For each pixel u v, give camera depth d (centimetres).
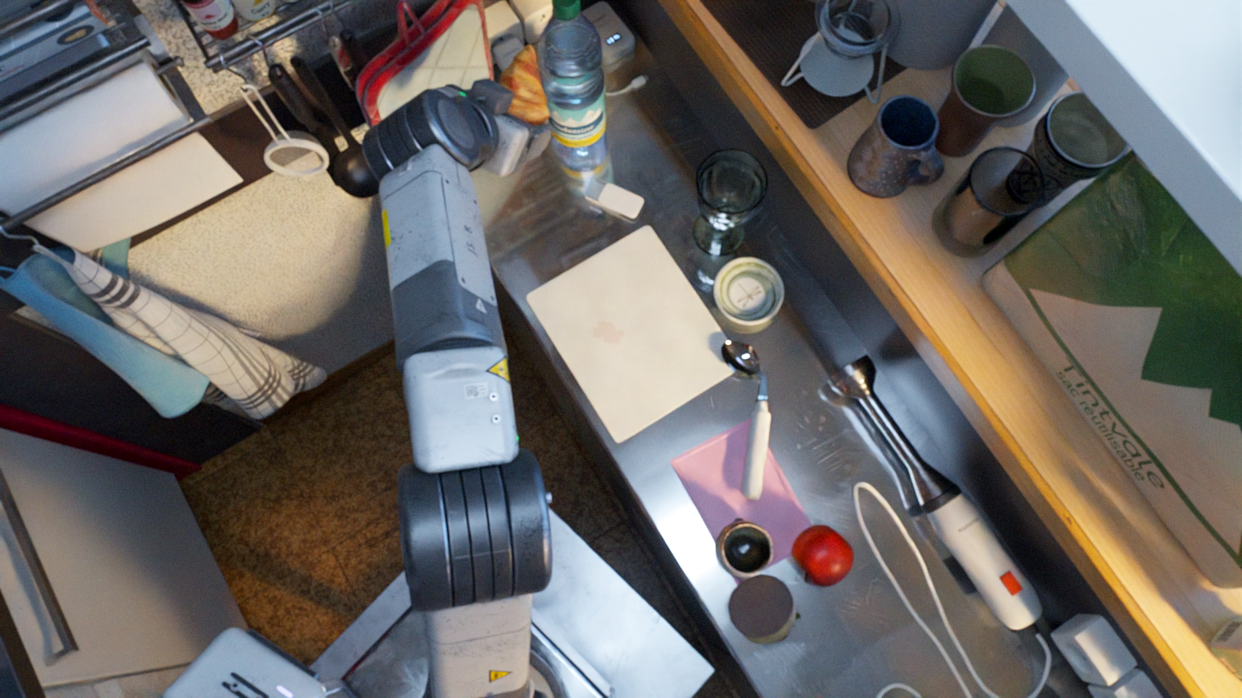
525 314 121.2
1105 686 100.1
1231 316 71.0
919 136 98.3
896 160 95.1
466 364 58.7
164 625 153.6
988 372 97.4
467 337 59.9
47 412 148.9
